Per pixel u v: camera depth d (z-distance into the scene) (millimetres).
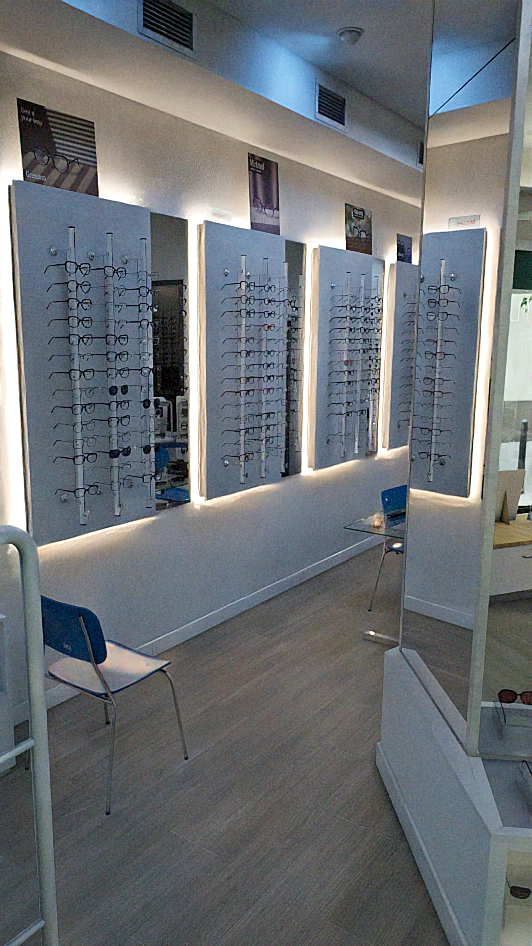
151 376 3786
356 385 5651
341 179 5271
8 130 3041
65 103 3256
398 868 2537
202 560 4471
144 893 2409
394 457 6607
